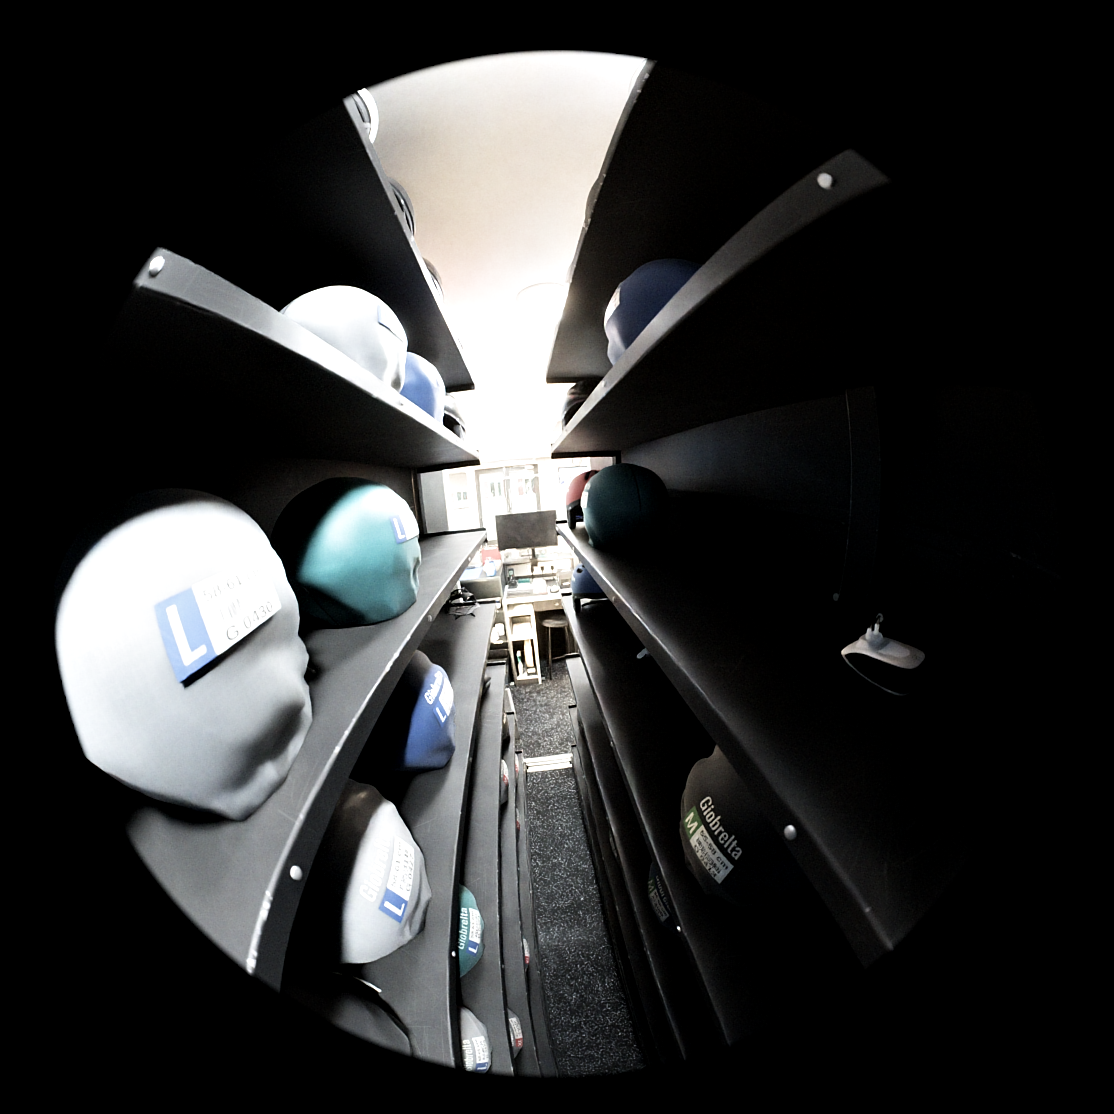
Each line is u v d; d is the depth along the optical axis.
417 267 0.335
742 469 0.494
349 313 0.238
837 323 0.108
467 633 1.015
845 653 0.197
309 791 0.119
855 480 0.242
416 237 0.482
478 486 8.599
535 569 2.789
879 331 0.088
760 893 0.132
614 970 0.446
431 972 0.106
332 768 0.147
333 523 0.296
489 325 1.151
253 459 0.314
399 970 0.094
